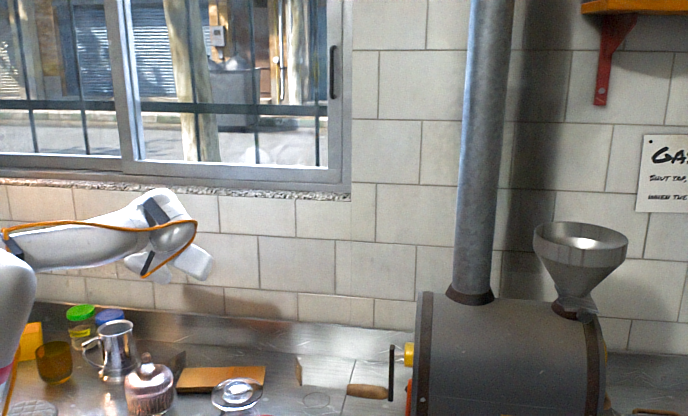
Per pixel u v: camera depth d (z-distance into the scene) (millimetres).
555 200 1284
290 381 1387
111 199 1487
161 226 892
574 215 1284
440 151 1296
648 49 1159
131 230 843
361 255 1407
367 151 1326
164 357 1495
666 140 1198
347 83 1335
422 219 1351
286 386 1368
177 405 1300
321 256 1427
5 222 1569
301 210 1400
